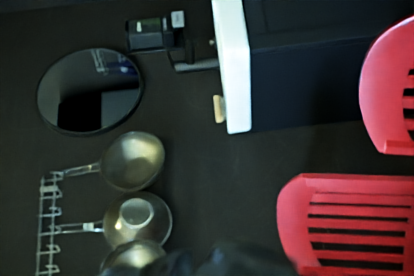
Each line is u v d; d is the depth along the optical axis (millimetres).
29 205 1972
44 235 1911
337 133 2046
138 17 2387
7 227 1934
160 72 2233
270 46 1731
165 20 2253
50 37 2359
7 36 2376
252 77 1828
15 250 1890
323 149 2016
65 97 2176
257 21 1786
